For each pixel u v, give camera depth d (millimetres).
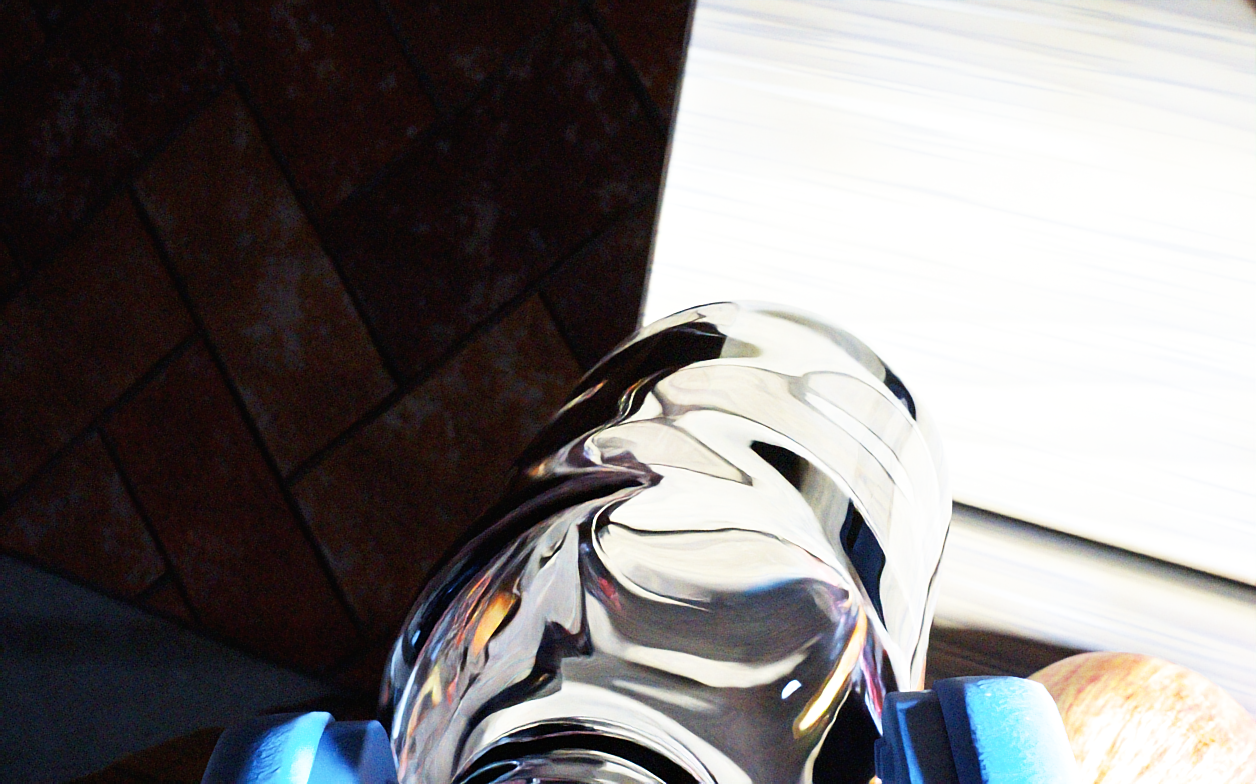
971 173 431
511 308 1409
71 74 1602
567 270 1381
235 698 1572
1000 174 428
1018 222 427
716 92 461
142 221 1577
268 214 1509
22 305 1654
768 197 457
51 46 1614
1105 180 417
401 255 1451
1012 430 432
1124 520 421
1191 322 410
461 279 1426
